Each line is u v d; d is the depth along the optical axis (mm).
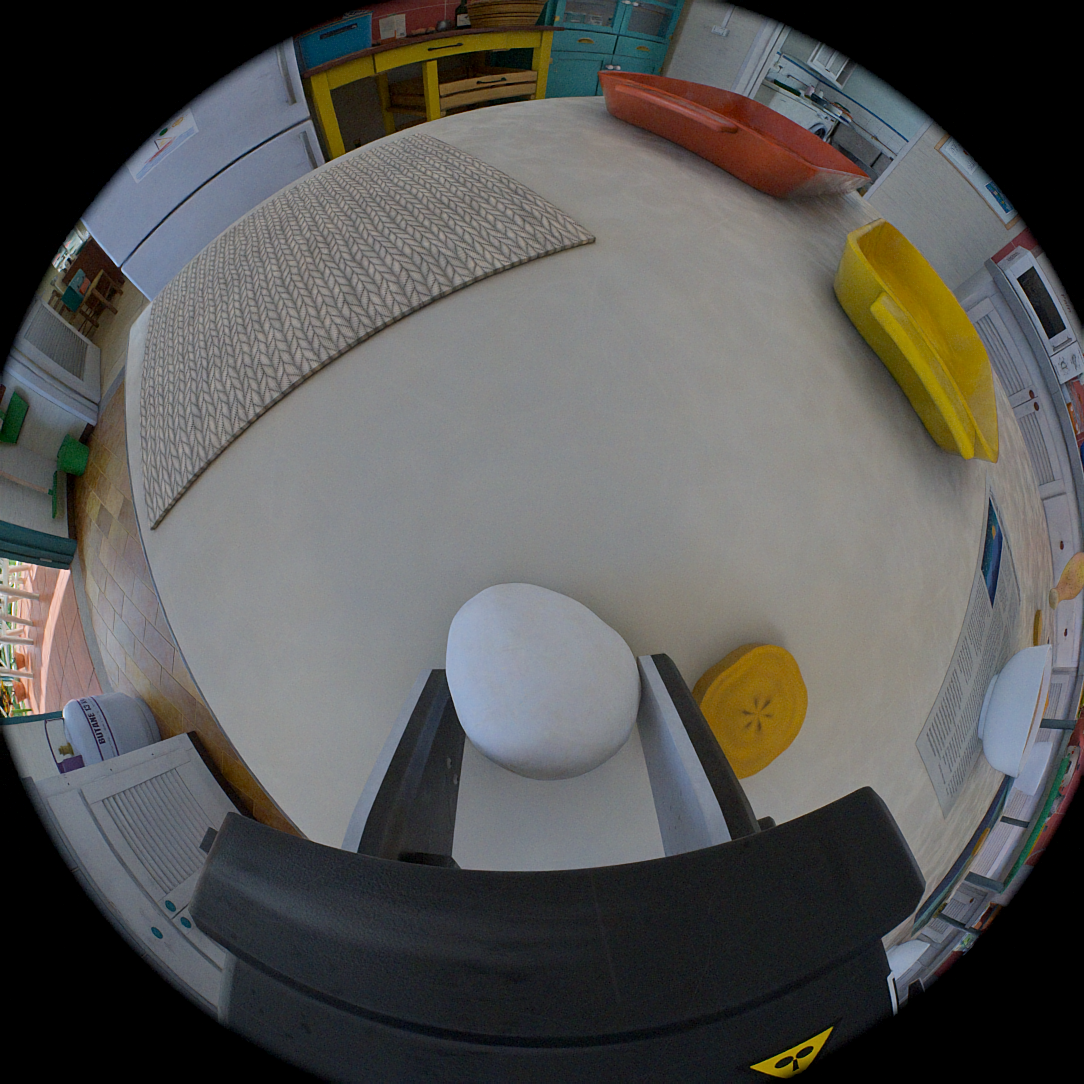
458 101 604
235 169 316
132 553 776
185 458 103
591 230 132
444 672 93
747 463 123
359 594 108
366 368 116
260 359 110
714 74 508
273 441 110
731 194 150
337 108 516
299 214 121
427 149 134
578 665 74
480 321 121
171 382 105
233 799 703
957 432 97
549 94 758
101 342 811
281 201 123
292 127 316
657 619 114
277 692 101
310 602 106
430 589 110
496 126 146
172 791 476
